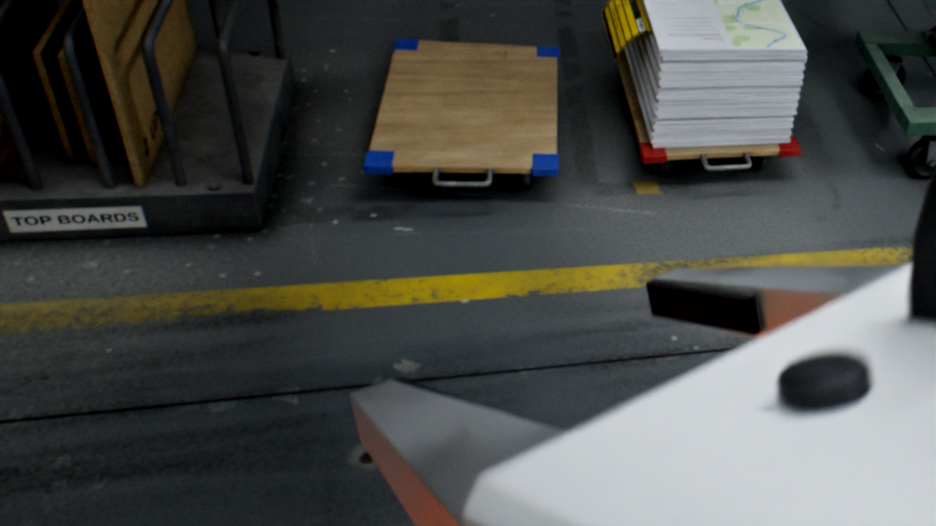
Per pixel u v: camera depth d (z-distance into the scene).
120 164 1.804
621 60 2.401
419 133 2.020
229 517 1.431
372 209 1.988
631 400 1.750
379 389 0.157
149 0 1.820
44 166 1.761
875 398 0.060
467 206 2.053
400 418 0.141
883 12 3.183
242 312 1.721
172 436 1.511
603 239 2.062
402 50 2.238
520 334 1.814
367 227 1.945
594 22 2.749
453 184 1.928
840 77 2.798
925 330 0.071
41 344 1.588
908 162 2.435
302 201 1.964
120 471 1.451
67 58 1.593
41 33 1.889
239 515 1.437
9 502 1.382
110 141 1.840
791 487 0.051
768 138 2.245
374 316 1.775
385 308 1.795
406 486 0.129
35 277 1.687
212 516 1.427
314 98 2.226
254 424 1.557
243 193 1.817
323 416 1.594
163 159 1.837
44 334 1.604
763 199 2.283
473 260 1.936
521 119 2.130
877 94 2.734
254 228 1.869
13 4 1.630
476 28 2.597
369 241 1.917
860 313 0.077
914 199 2.409
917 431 0.055
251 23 2.401
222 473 1.482
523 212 2.075
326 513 1.467
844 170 2.443
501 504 0.055
